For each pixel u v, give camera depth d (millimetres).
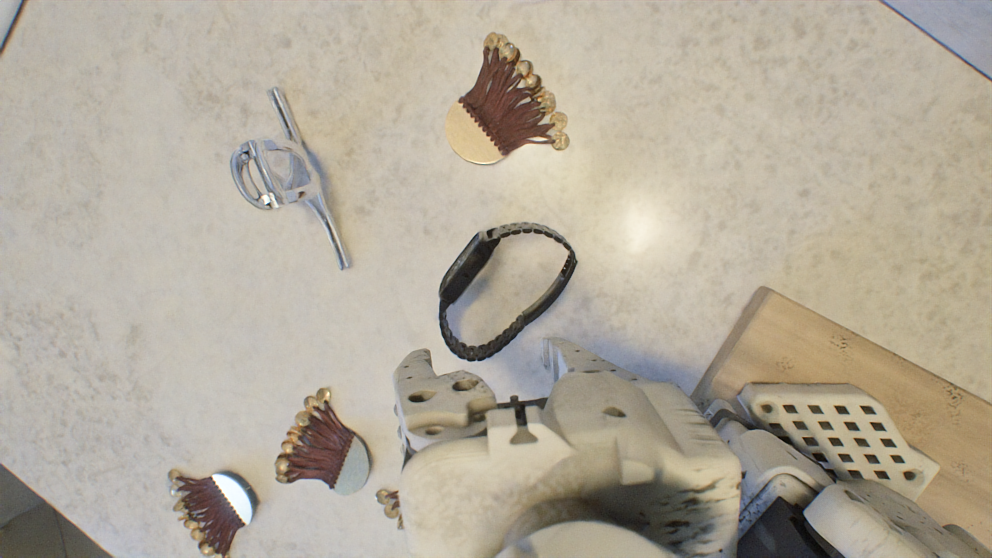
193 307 326
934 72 247
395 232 299
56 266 337
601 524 71
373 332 309
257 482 336
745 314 269
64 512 364
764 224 268
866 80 252
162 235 322
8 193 336
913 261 259
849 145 257
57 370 348
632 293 283
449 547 98
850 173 258
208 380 331
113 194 324
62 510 364
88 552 1460
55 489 362
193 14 300
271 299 317
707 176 269
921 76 248
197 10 299
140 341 335
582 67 271
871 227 260
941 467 253
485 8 275
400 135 291
